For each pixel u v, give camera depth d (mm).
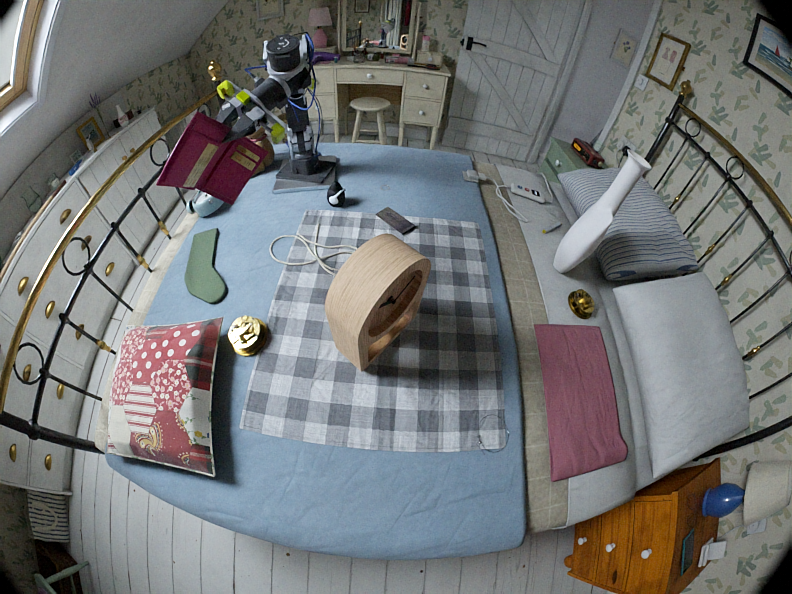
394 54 1484
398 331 539
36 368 480
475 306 605
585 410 473
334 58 1353
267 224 710
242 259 639
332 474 404
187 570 517
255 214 731
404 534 346
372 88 1834
